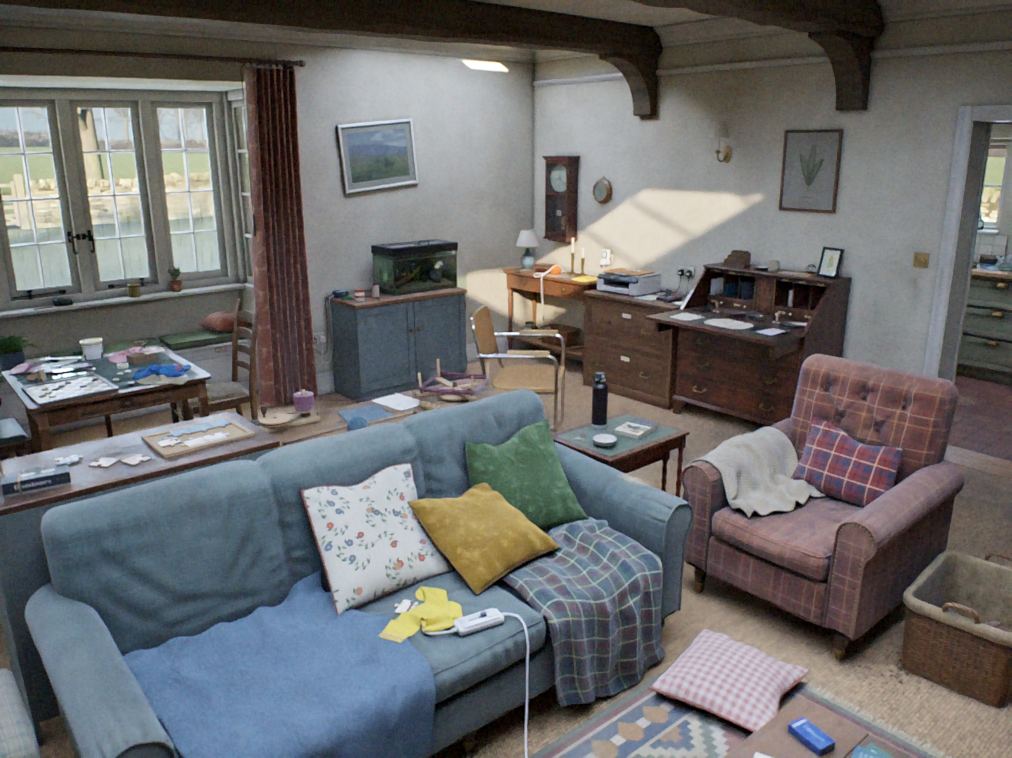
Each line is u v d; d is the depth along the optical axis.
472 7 4.662
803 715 1.978
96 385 3.864
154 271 6.043
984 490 4.343
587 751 2.473
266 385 5.779
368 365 5.892
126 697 1.838
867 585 2.758
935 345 4.671
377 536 2.592
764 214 5.406
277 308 5.704
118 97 5.573
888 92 4.613
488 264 6.988
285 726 1.963
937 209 4.529
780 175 5.258
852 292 5.025
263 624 2.375
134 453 2.693
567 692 2.575
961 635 2.669
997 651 2.589
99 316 5.793
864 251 4.914
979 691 2.655
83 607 2.175
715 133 5.377
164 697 2.065
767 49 5.153
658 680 2.696
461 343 6.411
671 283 6.138
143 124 5.721
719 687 2.610
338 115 5.776
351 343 5.868
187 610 2.375
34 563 2.364
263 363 5.733
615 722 2.600
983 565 2.996
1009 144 6.541
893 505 2.808
